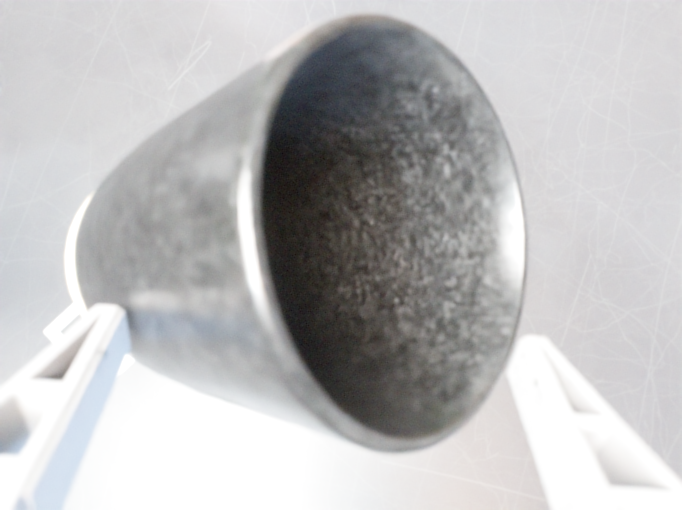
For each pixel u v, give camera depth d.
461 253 0.128
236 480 0.282
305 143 0.140
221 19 0.332
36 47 0.332
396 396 0.108
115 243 0.103
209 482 0.283
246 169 0.070
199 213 0.077
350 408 0.099
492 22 0.326
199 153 0.081
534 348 0.106
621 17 0.324
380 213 0.143
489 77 0.320
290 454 0.284
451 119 0.116
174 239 0.083
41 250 0.308
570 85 0.317
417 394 0.108
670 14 0.324
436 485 0.279
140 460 0.286
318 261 0.160
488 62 0.321
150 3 0.335
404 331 0.129
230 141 0.073
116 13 0.335
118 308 0.103
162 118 0.321
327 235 0.158
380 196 0.141
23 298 0.304
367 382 0.118
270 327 0.070
